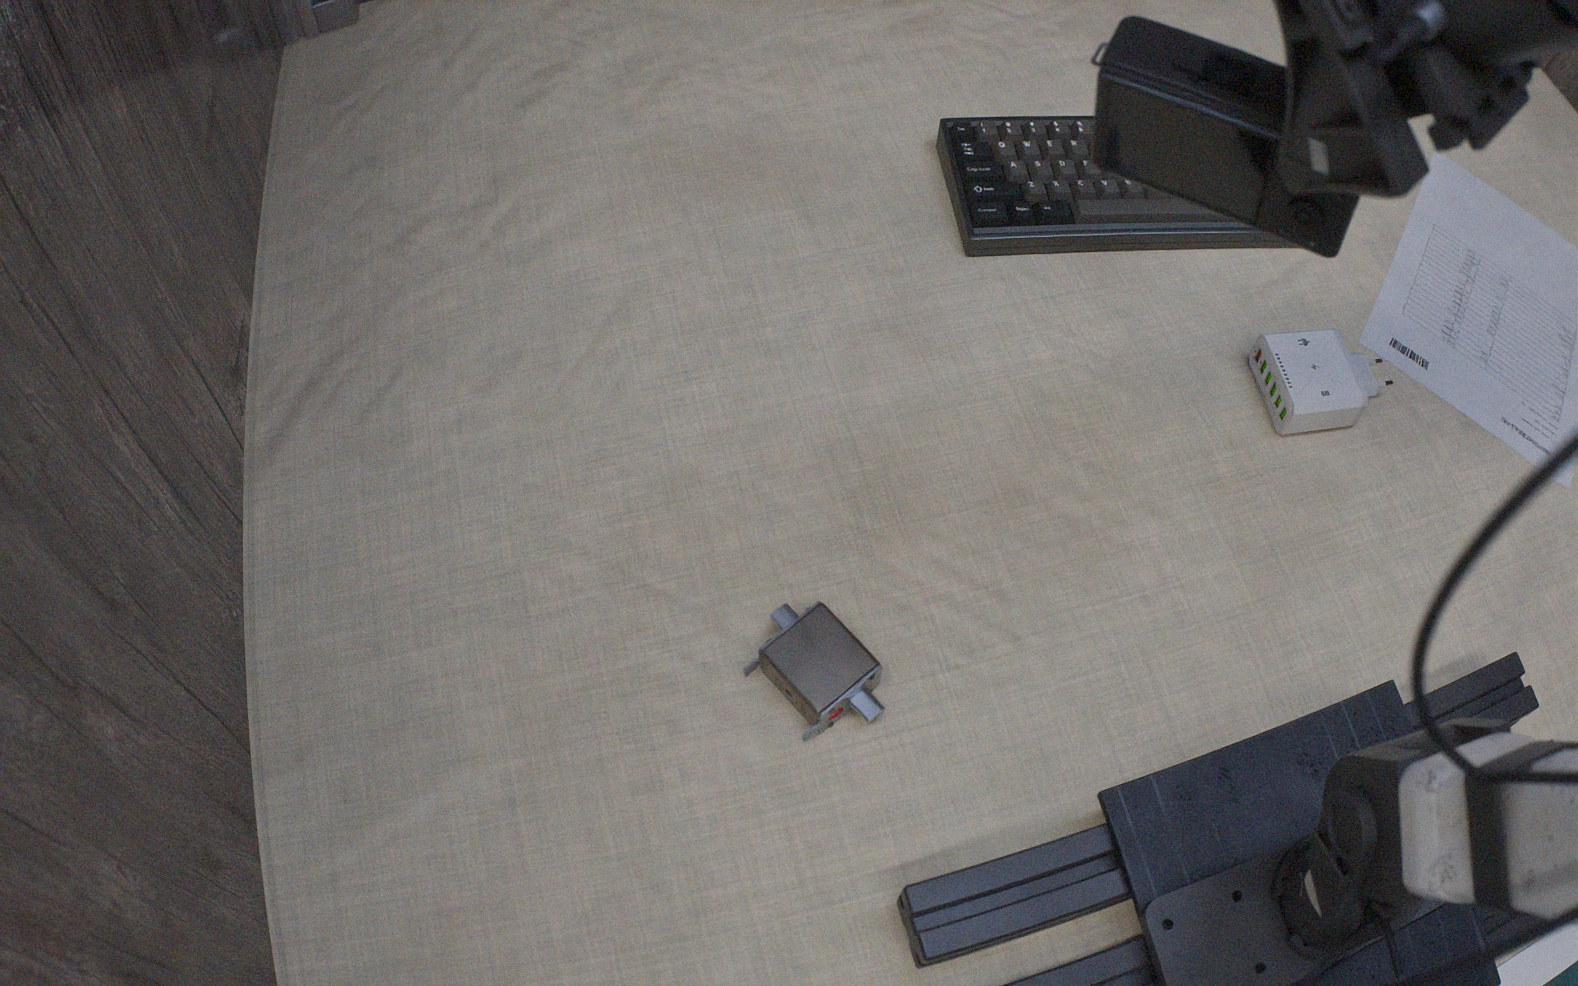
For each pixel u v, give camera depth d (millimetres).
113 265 507
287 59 913
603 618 628
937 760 585
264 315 748
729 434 691
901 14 917
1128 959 488
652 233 778
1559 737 573
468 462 681
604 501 667
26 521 378
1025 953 529
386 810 567
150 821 430
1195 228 757
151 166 574
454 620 627
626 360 721
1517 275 776
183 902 437
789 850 560
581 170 814
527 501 667
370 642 619
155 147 582
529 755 586
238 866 515
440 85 876
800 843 562
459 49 902
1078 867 520
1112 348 726
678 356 722
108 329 493
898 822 568
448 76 882
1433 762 360
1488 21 256
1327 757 531
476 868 552
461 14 932
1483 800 315
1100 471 677
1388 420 698
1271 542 650
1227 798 523
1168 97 388
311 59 910
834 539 654
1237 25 932
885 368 716
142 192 557
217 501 620
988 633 623
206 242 666
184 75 642
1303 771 528
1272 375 685
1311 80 332
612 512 663
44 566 388
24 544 373
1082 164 772
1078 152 776
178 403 581
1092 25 917
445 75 883
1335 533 653
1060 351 724
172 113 616
